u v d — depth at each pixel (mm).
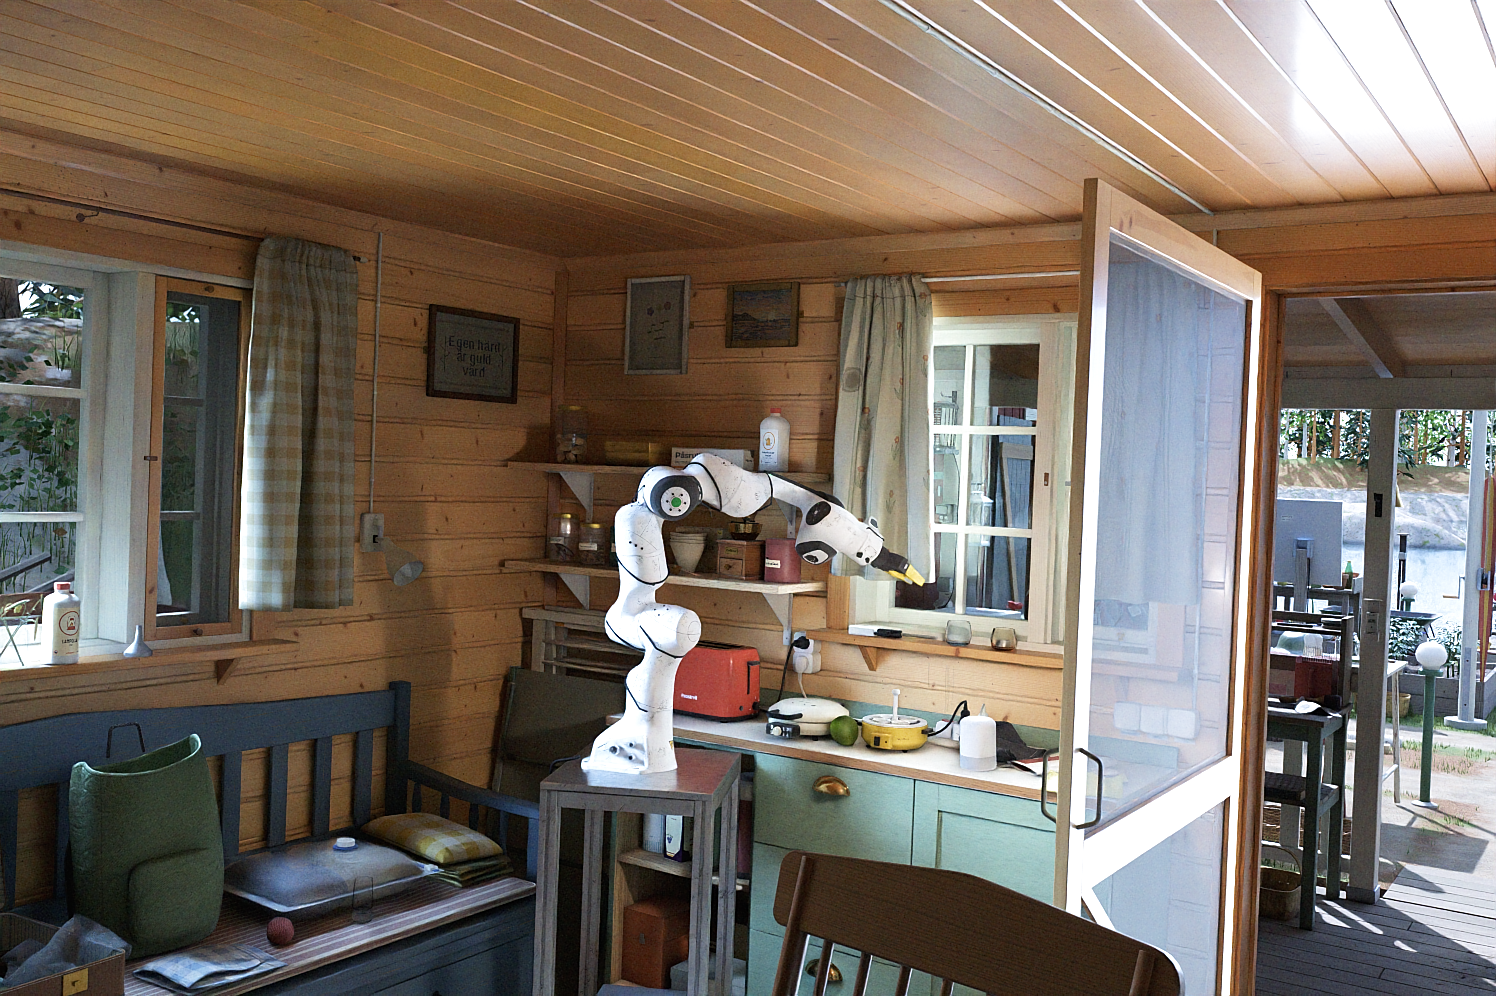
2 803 2931
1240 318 3192
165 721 3240
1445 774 7710
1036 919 1557
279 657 3544
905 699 3688
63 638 2962
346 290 3563
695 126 2605
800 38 2054
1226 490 3225
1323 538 10483
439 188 3297
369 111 2587
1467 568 9316
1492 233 2921
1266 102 2294
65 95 2563
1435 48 1986
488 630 4174
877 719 3408
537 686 4159
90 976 2495
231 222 3373
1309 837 4861
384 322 3787
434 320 3917
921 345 3590
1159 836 2656
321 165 3087
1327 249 3107
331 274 3534
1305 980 4359
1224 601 3030
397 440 3844
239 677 3446
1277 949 4644
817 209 3372
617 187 3201
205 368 3472
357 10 2004
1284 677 5419
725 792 3210
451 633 4047
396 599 3865
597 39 2097
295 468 3372
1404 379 5174
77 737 3060
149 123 2752
